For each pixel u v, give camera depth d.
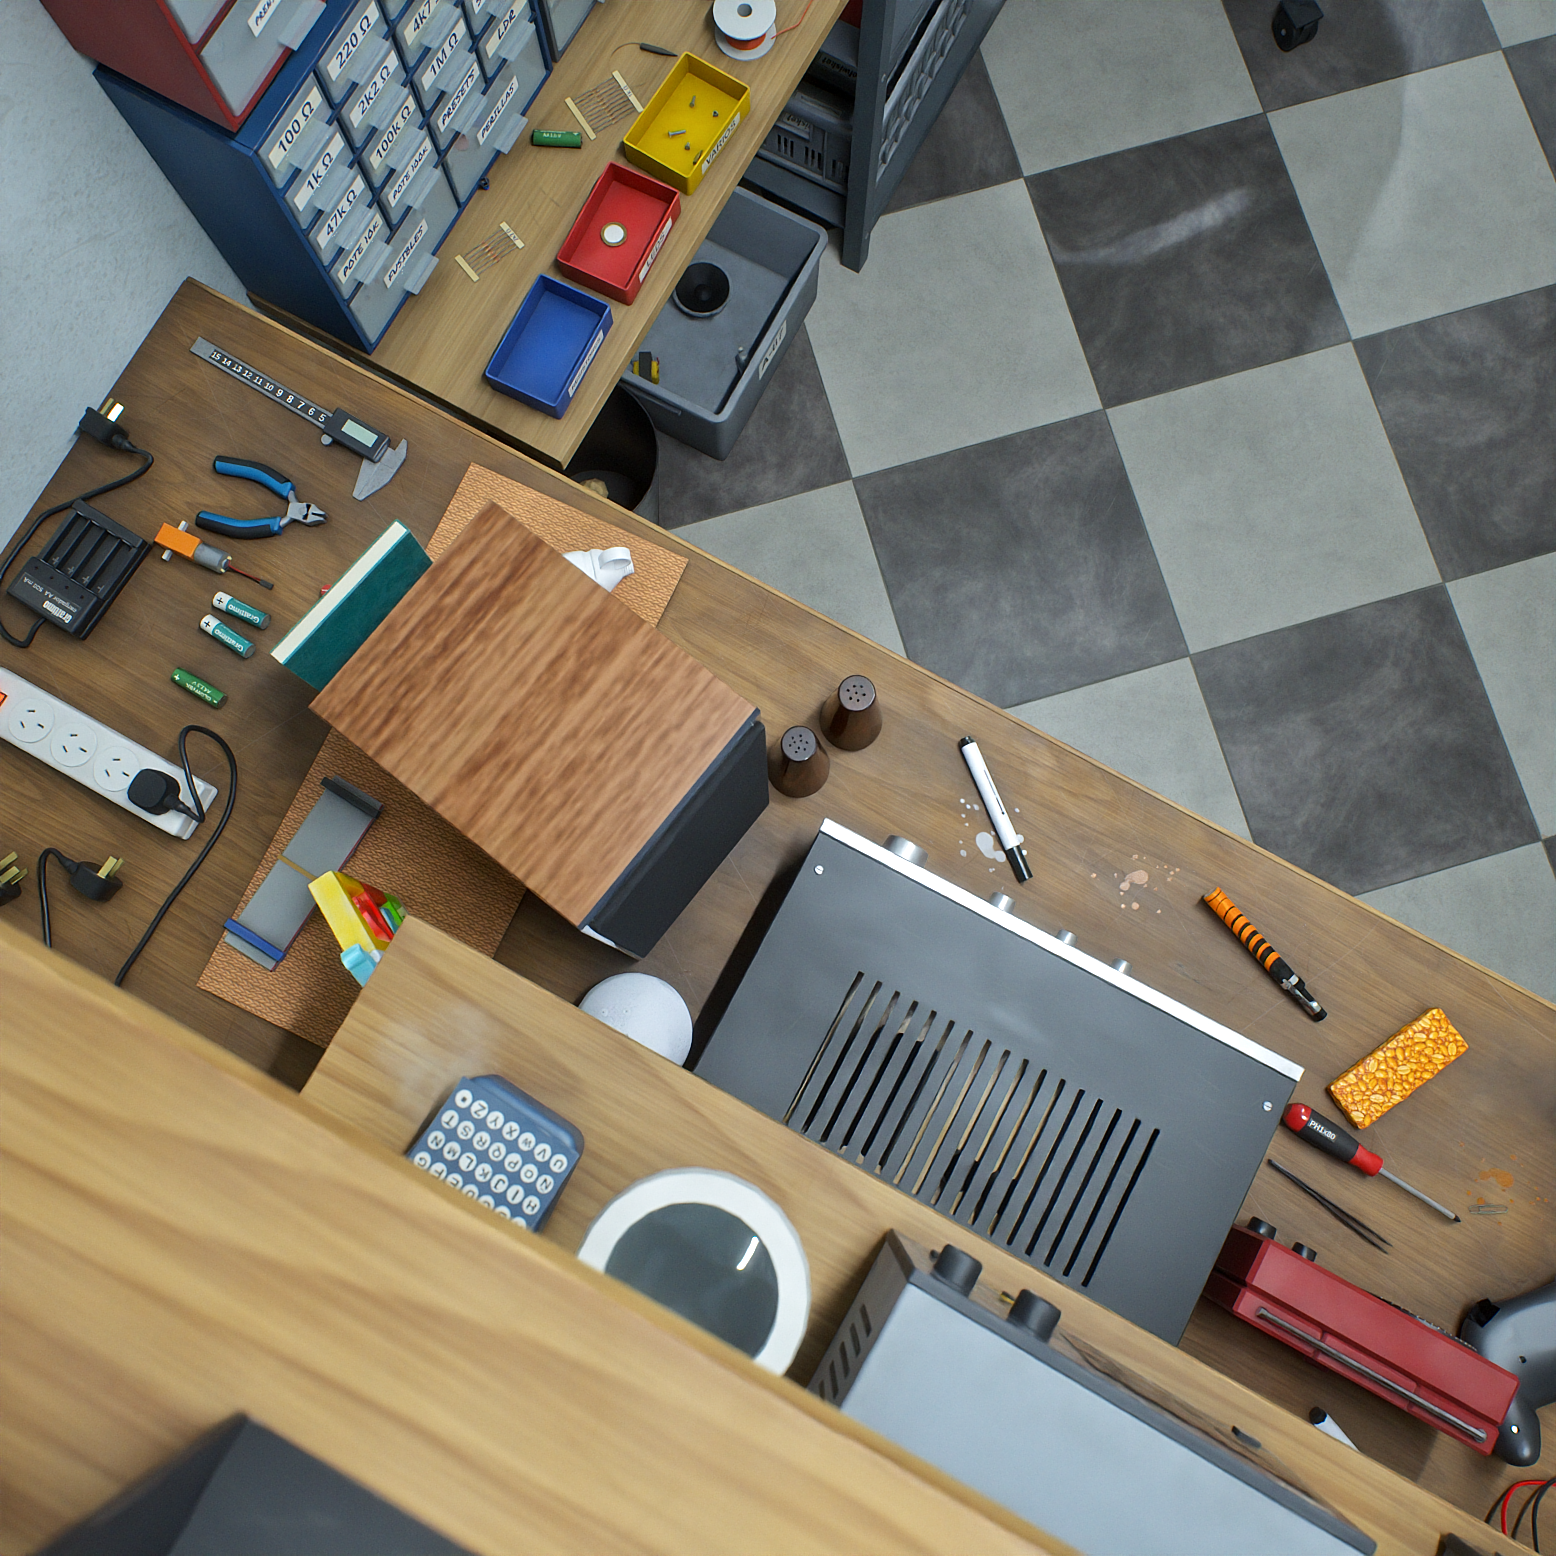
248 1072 0.348
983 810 1.177
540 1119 0.735
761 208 2.076
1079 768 1.183
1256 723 2.112
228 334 1.249
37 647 1.201
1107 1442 0.613
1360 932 1.160
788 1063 1.034
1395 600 2.144
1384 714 2.114
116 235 1.166
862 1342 0.653
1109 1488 0.610
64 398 1.206
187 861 1.170
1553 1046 1.145
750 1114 0.774
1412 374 2.205
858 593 2.146
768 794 1.072
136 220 1.179
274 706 1.192
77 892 1.166
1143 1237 1.013
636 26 1.412
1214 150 2.270
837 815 1.176
